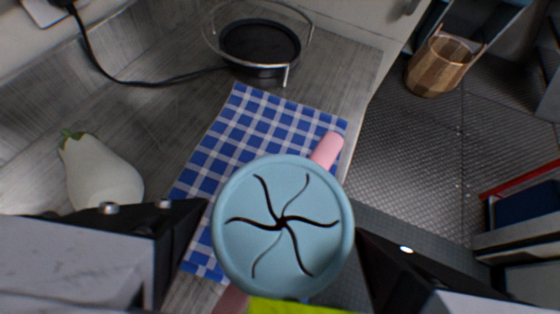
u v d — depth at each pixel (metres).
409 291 0.085
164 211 0.096
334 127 0.447
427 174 1.537
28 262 0.054
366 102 0.505
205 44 0.536
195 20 0.576
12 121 0.335
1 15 0.293
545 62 1.981
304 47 0.575
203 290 0.299
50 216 0.072
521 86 2.152
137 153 0.382
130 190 0.289
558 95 1.787
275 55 0.521
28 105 0.345
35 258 0.055
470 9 1.961
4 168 0.345
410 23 0.561
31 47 0.332
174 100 0.445
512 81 2.174
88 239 0.062
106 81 0.444
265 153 0.404
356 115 0.482
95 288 0.052
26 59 0.333
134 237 0.066
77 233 0.063
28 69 0.328
